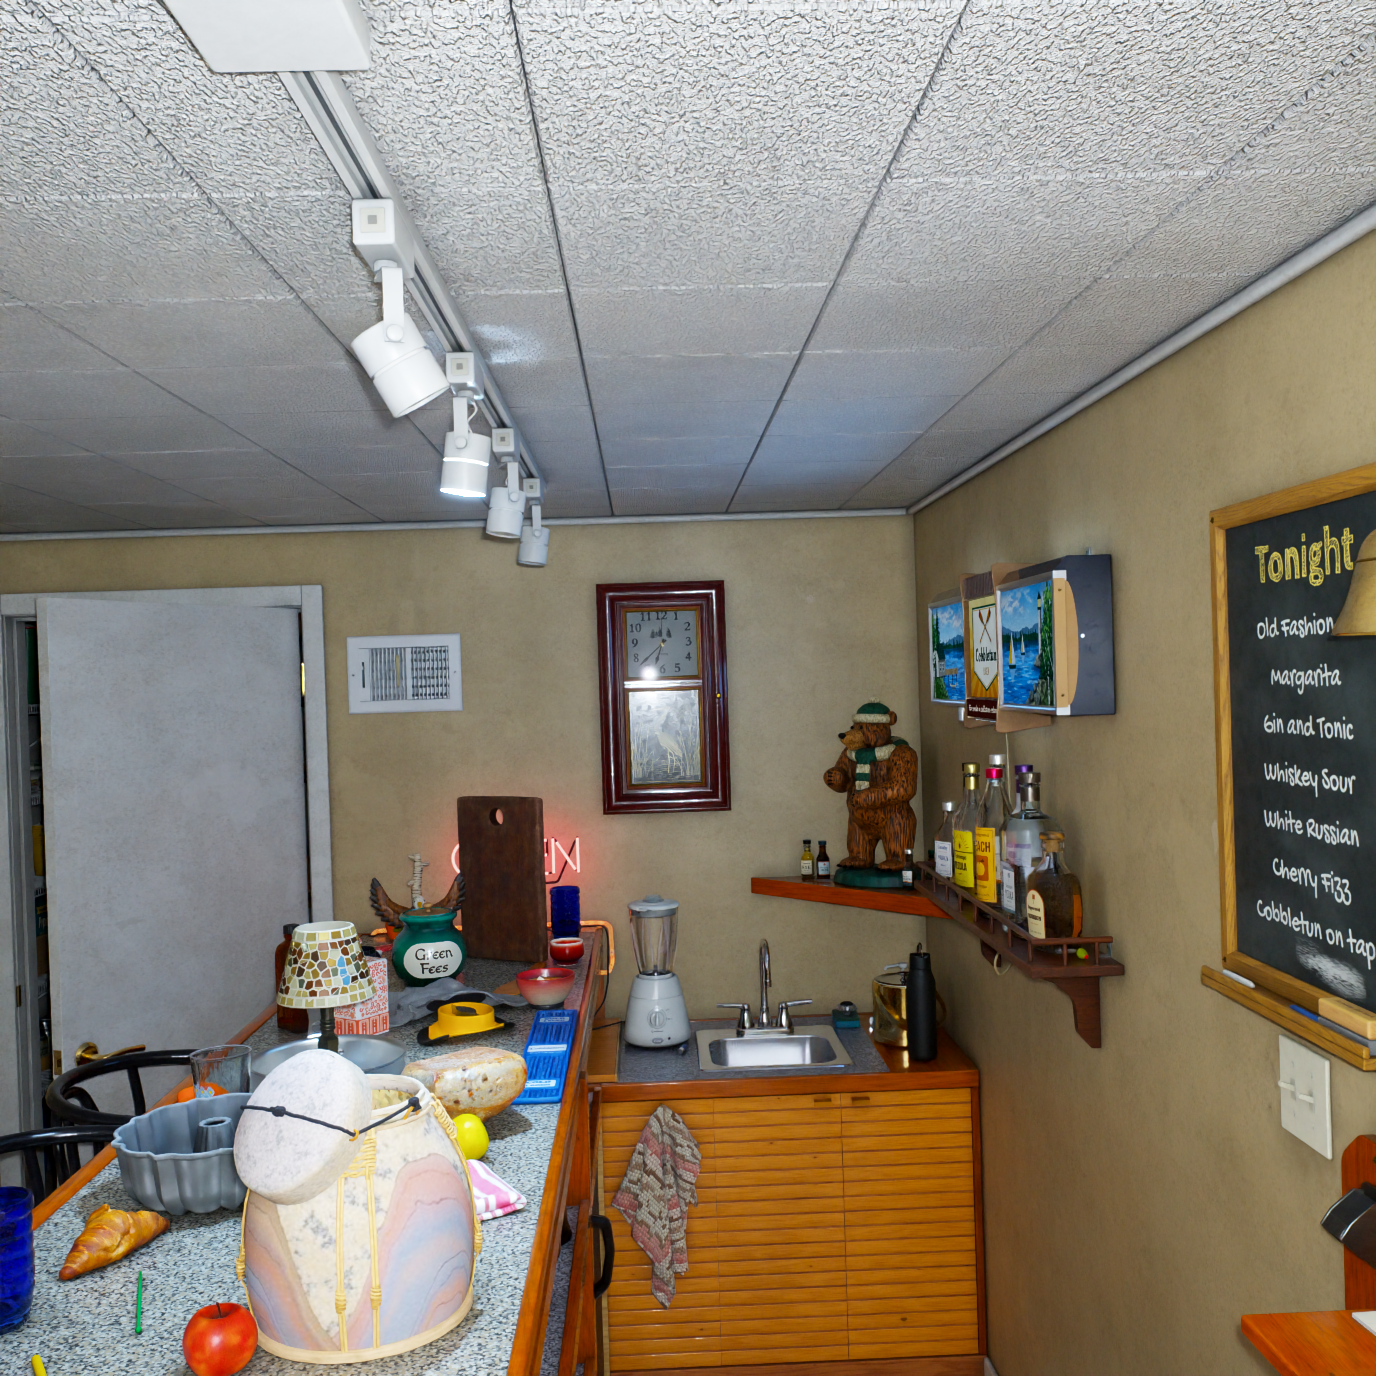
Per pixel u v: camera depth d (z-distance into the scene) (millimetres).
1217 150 1224
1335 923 1511
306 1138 1376
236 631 3557
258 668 3625
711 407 2315
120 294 1552
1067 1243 2585
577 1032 2632
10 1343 1442
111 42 954
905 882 3508
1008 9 949
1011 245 1475
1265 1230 1733
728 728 3751
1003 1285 3084
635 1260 3231
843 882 3628
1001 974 2777
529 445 2623
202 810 3437
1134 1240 2216
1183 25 980
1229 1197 1839
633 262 1496
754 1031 3618
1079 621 2213
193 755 3415
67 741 3082
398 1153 1419
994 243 1466
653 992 3522
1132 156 1231
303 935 2010
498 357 1909
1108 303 1726
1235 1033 1803
